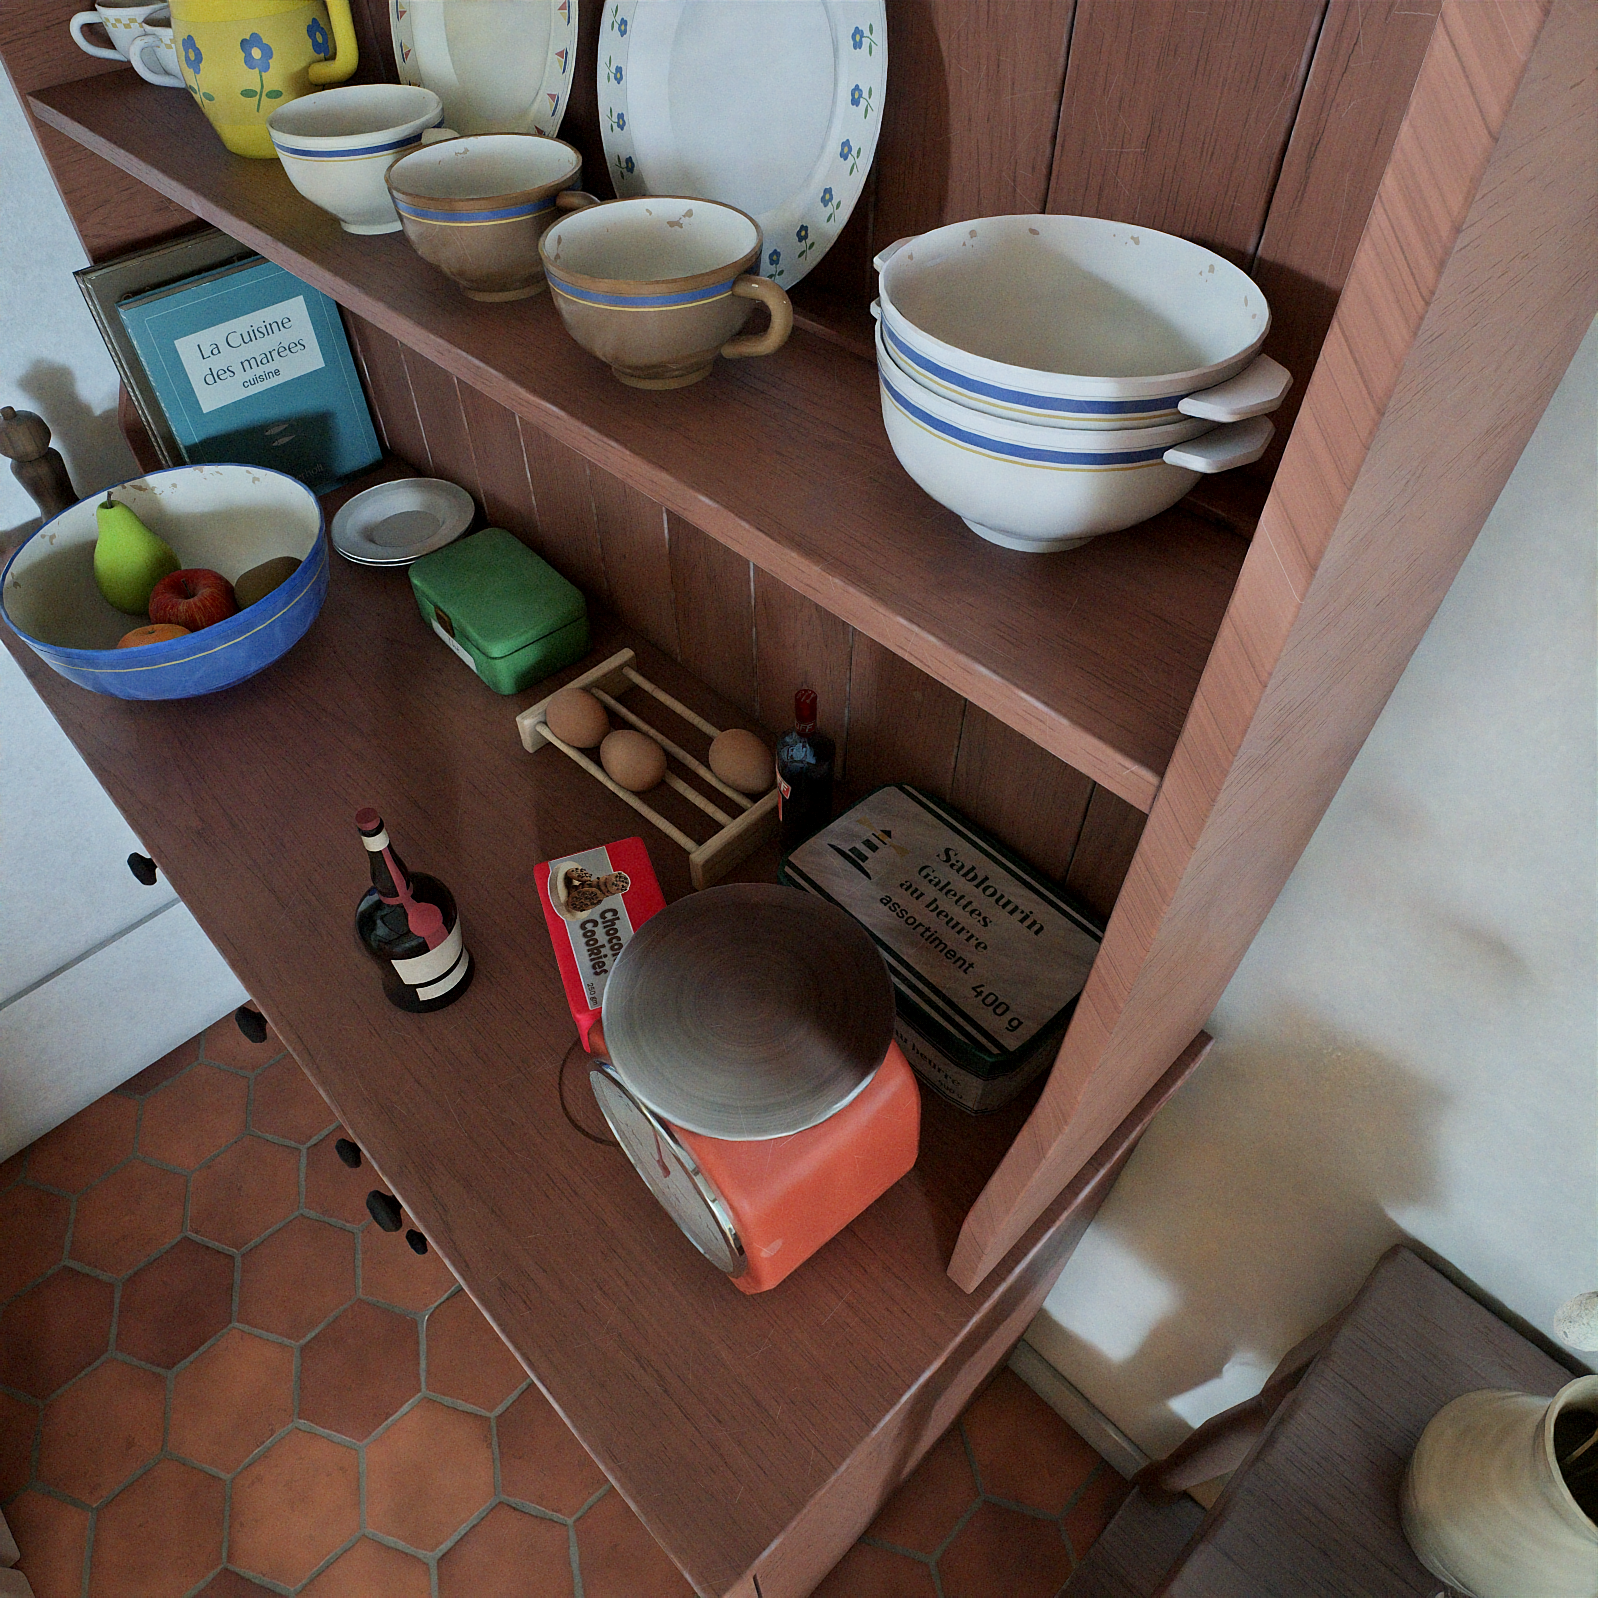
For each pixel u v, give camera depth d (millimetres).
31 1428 1293
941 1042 629
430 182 567
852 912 674
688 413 489
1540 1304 626
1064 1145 521
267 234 635
